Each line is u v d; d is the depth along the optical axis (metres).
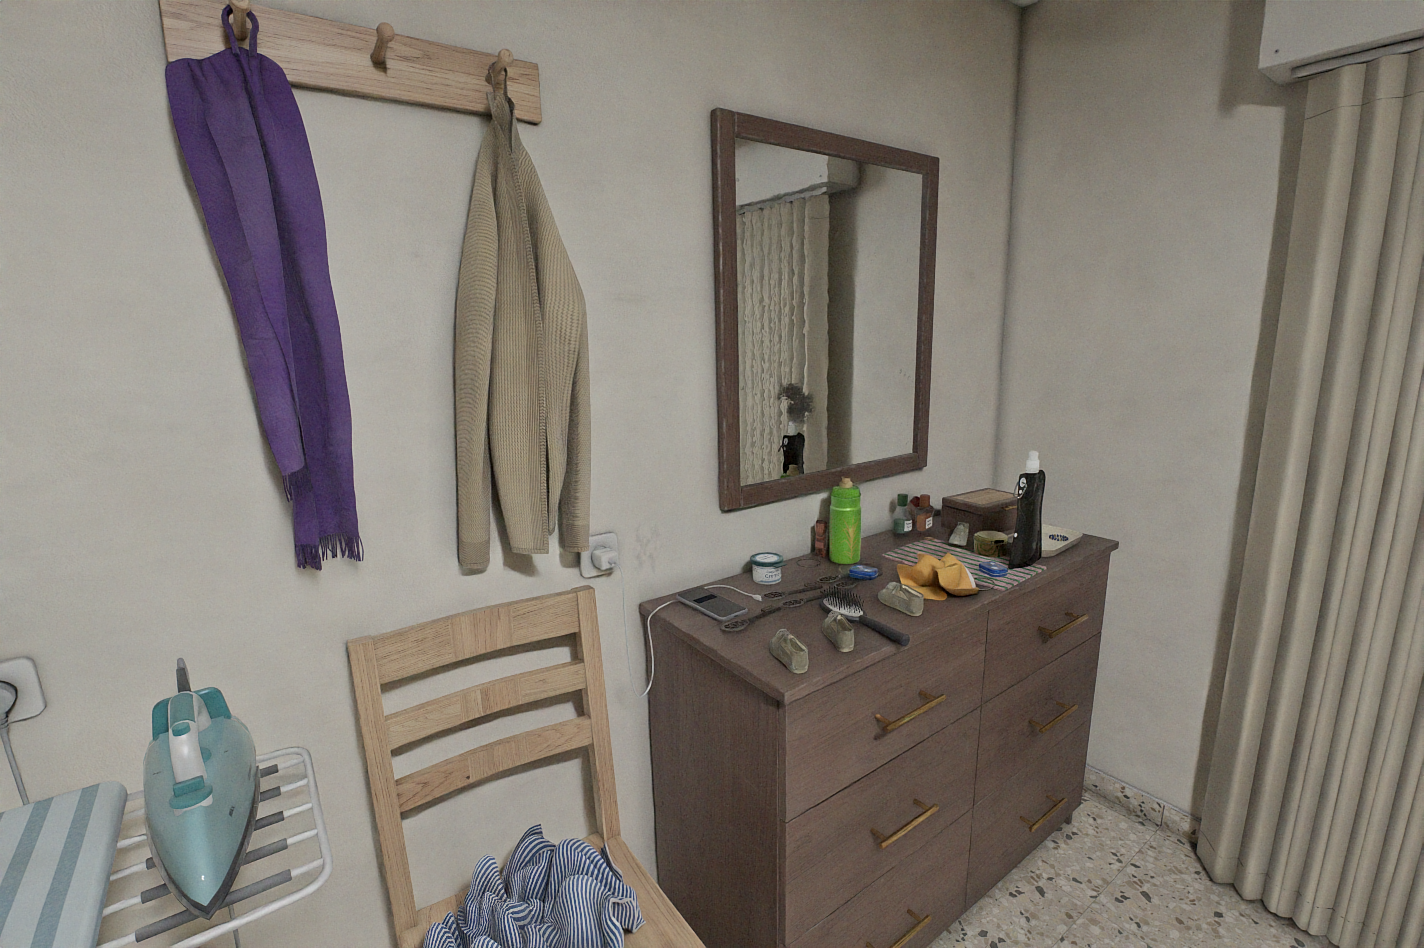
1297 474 1.396
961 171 1.788
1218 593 1.659
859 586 1.419
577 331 1.080
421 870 1.187
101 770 0.888
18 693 0.816
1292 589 1.431
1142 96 1.635
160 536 0.889
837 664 1.089
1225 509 1.622
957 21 1.685
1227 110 1.500
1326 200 1.288
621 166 1.204
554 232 1.047
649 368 1.306
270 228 0.847
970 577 1.381
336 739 1.066
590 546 1.278
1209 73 1.516
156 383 0.862
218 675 0.955
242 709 0.980
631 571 1.356
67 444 0.818
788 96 1.403
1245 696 1.523
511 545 1.116
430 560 1.112
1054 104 1.809
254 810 0.755
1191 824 1.773
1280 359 1.418
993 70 1.804
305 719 1.034
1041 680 1.555
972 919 1.568
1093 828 1.843
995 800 1.514
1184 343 1.643
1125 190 1.699
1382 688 1.328
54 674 0.843
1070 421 1.904
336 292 0.969
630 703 1.407
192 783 0.662
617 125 1.187
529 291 1.023
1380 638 1.309
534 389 1.053
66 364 0.806
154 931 0.606
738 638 1.191
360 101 0.948
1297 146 1.410
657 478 1.358
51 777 0.856
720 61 1.292
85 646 0.858
